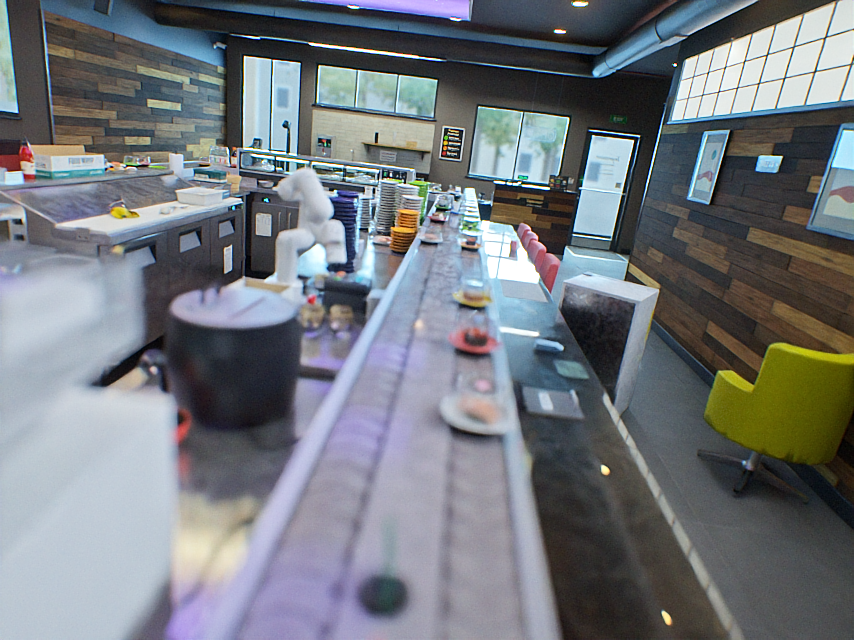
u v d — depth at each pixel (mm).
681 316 4977
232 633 604
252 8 7338
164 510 709
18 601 458
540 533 1301
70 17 5804
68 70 5883
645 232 6216
